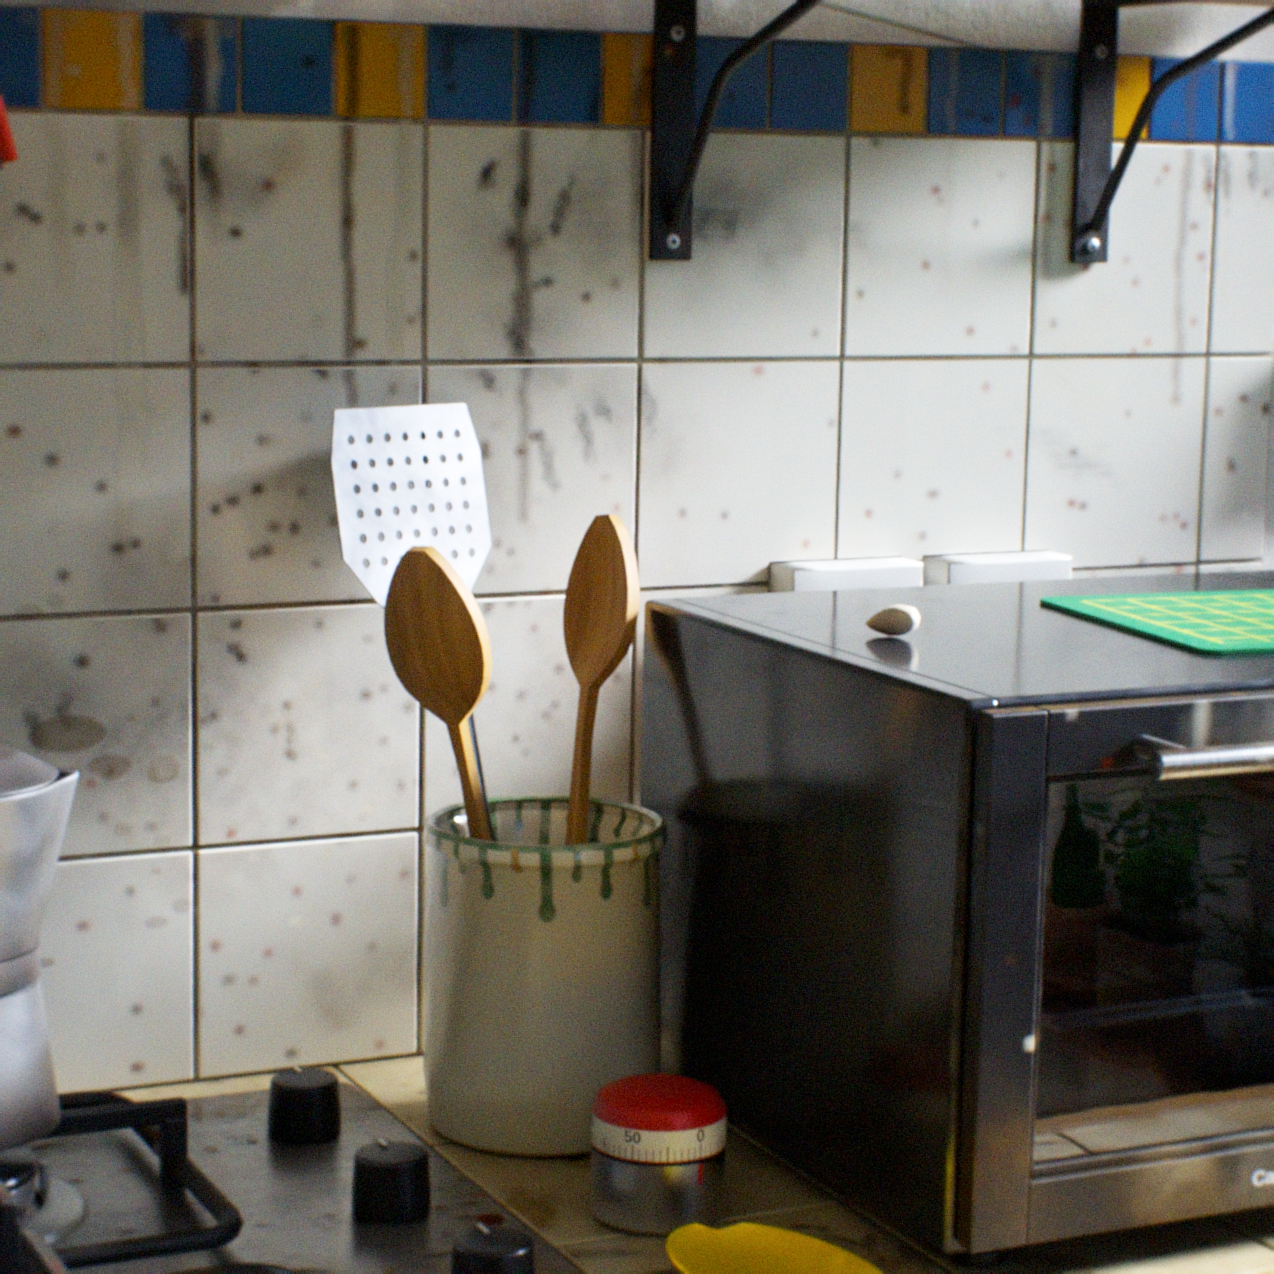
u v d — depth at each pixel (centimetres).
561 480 157.0
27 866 126.6
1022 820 122.3
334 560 152.0
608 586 150.9
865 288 163.3
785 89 159.3
